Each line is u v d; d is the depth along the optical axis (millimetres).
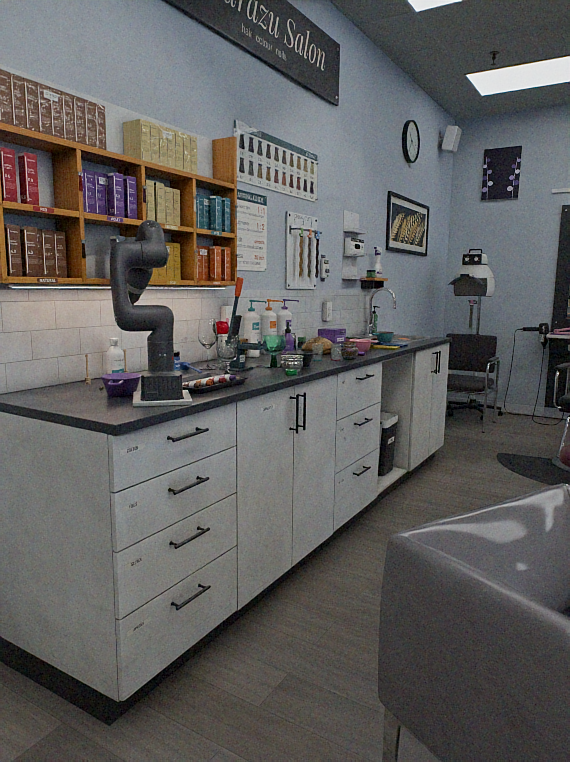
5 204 1665
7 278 1692
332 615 2219
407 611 1232
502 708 1033
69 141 1828
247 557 2085
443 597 1141
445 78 4673
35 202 1762
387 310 4713
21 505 1732
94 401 1747
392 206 4558
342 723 1670
